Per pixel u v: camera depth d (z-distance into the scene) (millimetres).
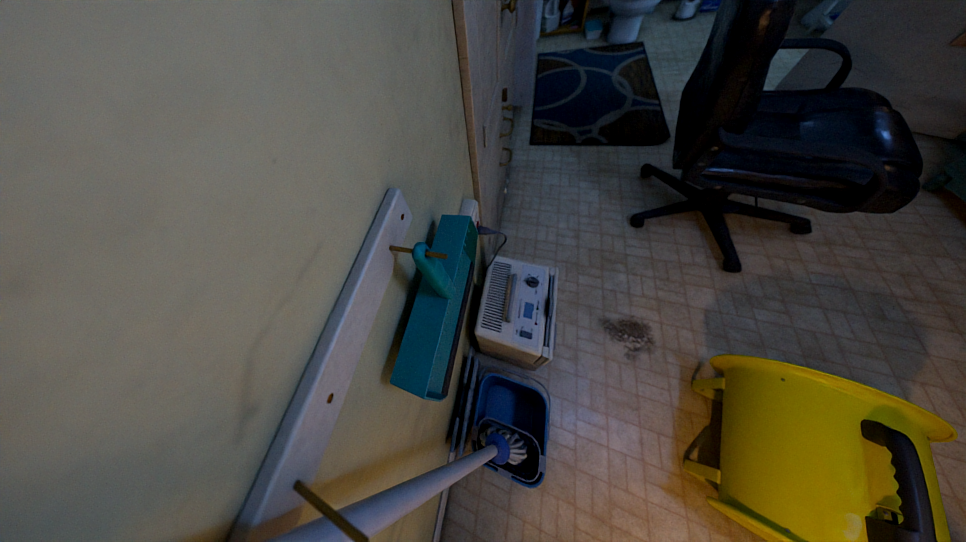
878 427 597
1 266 80
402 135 315
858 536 553
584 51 2316
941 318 937
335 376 222
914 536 502
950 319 930
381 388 351
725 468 743
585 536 877
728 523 819
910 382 877
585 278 1312
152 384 119
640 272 1264
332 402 222
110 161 99
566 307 1264
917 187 744
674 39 2112
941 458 786
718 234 1191
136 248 108
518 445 817
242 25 135
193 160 123
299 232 187
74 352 96
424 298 360
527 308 872
